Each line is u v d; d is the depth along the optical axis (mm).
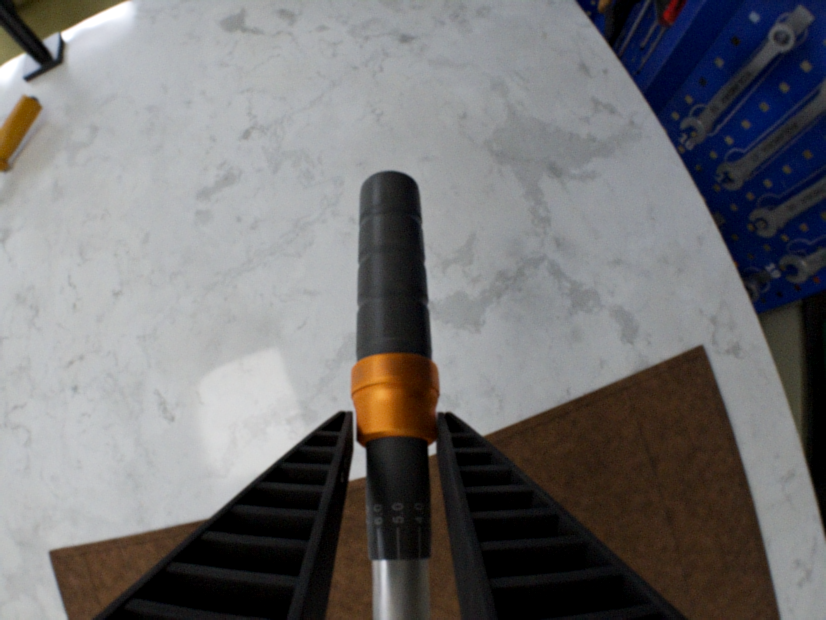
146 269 380
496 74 419
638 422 334
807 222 439
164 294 374
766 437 328
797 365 701
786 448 324
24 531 324
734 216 545
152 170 405
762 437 328
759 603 289
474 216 382
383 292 148
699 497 316
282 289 372
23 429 347
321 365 356
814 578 292
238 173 399
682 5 446
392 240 158
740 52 386
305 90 420
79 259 385
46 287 380
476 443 123
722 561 302
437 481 329
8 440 344
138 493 333
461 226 380
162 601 63
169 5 465
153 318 369
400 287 149
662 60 467
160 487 335
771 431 329
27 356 364
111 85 436
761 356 346
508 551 74
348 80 421
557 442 333
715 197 556
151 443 343
